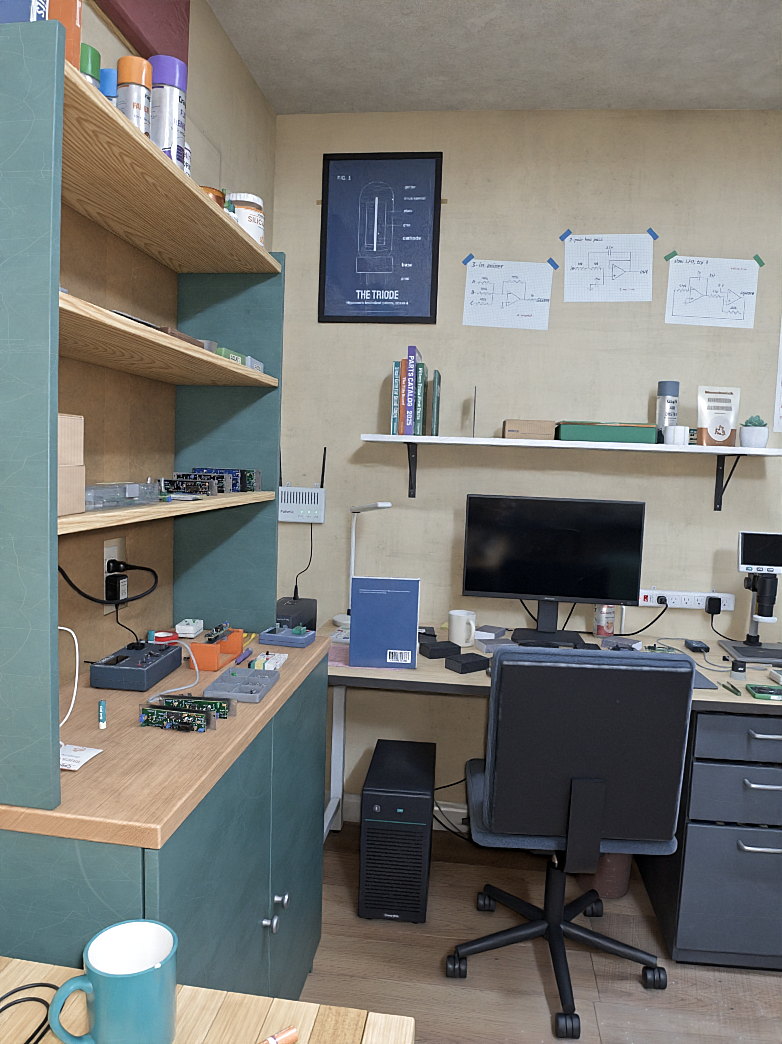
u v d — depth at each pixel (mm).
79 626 1356
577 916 2075
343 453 2514
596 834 1559
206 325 1708
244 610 1750
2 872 859
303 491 2507
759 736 1722
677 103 2257
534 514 2270
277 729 1324
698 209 2309
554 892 1839
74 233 1273
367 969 1826
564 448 2333
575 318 2383
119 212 1277
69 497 899
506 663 1528
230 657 1534
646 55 1996
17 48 779
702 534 2385
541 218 2372
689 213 2313
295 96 2319
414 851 1988
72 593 1328
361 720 2579
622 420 2390
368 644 1916
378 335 2468
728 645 2244
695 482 2375
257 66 2139
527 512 2273
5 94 784
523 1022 1658
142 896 839
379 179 2418
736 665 1920
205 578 1756
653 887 2080
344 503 2527
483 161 2381
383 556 2524
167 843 857
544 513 2265
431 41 1980
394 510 2507
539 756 1557
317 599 2565
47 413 806
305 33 1960
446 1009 1694
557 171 2354
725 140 2281
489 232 2397
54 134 782
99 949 663
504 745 1558
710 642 2338
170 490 1443
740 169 2282
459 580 2497
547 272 2382
